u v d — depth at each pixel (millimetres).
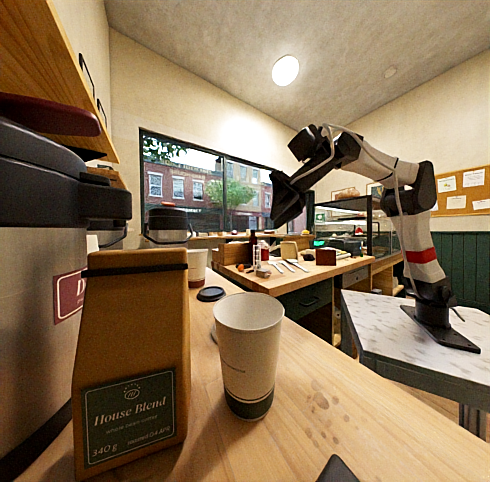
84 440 120
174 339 142
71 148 591
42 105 154
